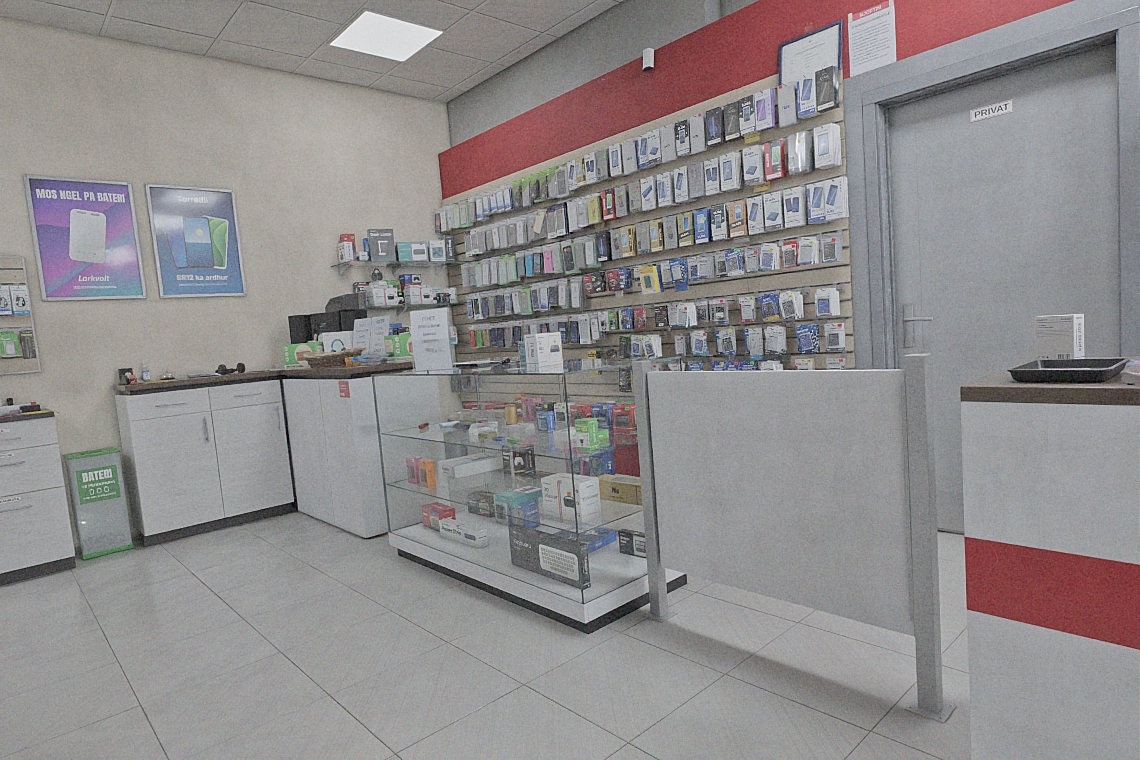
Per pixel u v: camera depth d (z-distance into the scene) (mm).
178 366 4471
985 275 2915
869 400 1831
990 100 2824
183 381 4104
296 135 4983
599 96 4330
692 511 2342
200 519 4193
